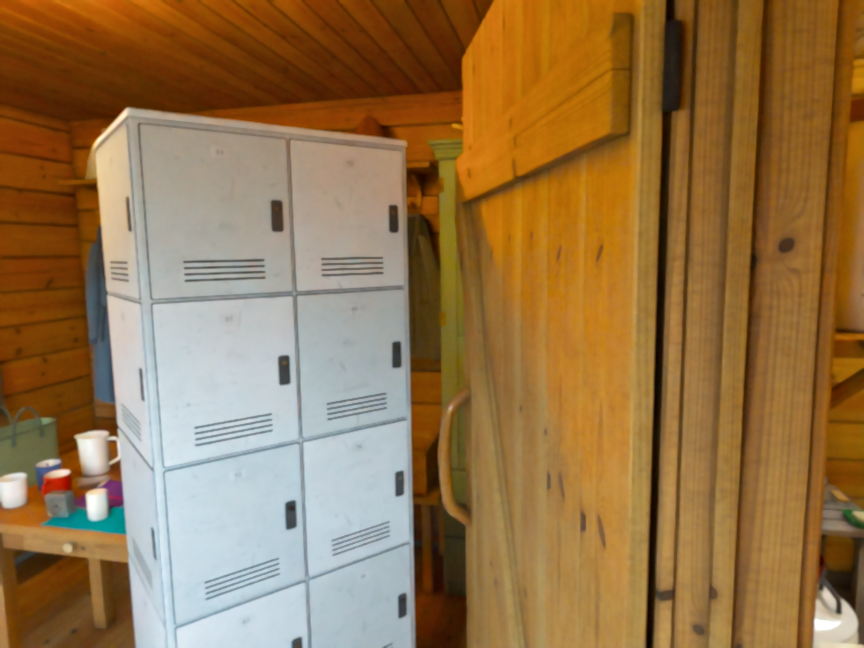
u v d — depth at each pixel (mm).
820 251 489
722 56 488
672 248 523
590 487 633
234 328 1108
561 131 631
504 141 869
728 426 509
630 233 523
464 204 1238
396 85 2582
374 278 1278
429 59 2241
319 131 1174
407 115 2750
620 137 537
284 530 1205
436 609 2476
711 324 515
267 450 1169
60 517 1883
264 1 1705
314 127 2860
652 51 495
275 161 1126
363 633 1344
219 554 1130
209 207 1062
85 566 2866
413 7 1763
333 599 1289
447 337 2408
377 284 1284
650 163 507
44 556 2968
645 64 496
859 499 2517
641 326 524
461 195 1232
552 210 728
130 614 2475
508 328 959
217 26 1885
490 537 1052
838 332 674
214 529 1120
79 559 2933
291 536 1216
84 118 3101
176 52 2119
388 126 2784
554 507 755
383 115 2776
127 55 2142
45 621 2437
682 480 538
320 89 2625
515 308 913
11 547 1928
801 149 483
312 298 1196
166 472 1059
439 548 2909
